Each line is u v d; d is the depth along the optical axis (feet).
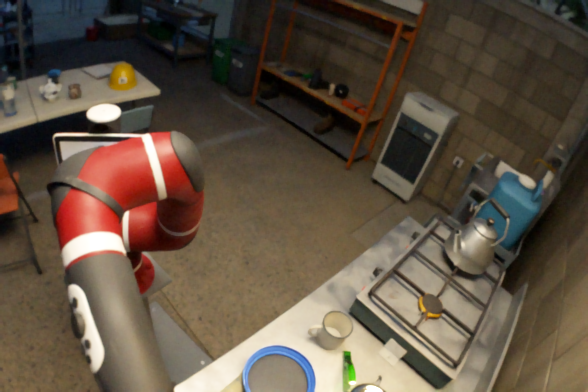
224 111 12.516
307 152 11.446
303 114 12.955
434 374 2.569
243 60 13.015
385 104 11.007
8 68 12.227
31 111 5.455
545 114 7.389
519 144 8.222
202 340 5.480
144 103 11.724
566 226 5.235
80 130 9.470
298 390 2.408
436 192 10.704
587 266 3.259
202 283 6.429
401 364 2.780
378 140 11.705
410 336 2.707
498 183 4.978
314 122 12.594
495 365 2.623
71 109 5.890
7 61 11.348
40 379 3.969
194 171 1.602
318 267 7.493
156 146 1.468
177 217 2.060
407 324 2.697
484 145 9.026
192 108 12.165
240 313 6.112
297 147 11.558
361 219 9.234
